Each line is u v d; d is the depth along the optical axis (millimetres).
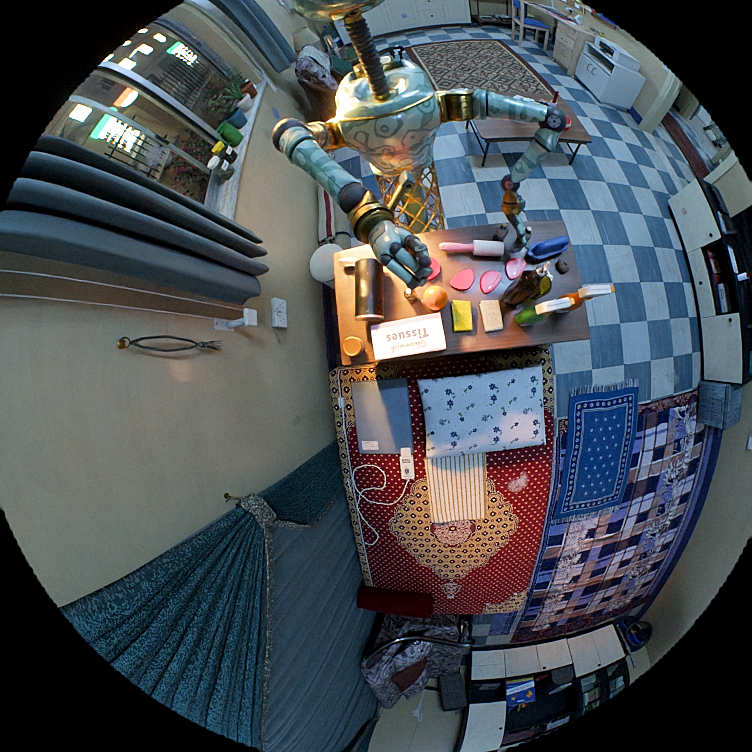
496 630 1307
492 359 1012
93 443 278
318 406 1381
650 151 792
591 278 1171
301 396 1221
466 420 926
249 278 689
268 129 917
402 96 316
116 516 276
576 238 1183
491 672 935
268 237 1019
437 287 685
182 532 443
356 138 415
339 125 387
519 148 1237
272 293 1052
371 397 1154
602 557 1074
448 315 742
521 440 882
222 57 457
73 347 254
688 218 654
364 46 201
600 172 1050
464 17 945
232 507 656
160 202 325
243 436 790
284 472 982
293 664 477
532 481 950
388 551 1165
